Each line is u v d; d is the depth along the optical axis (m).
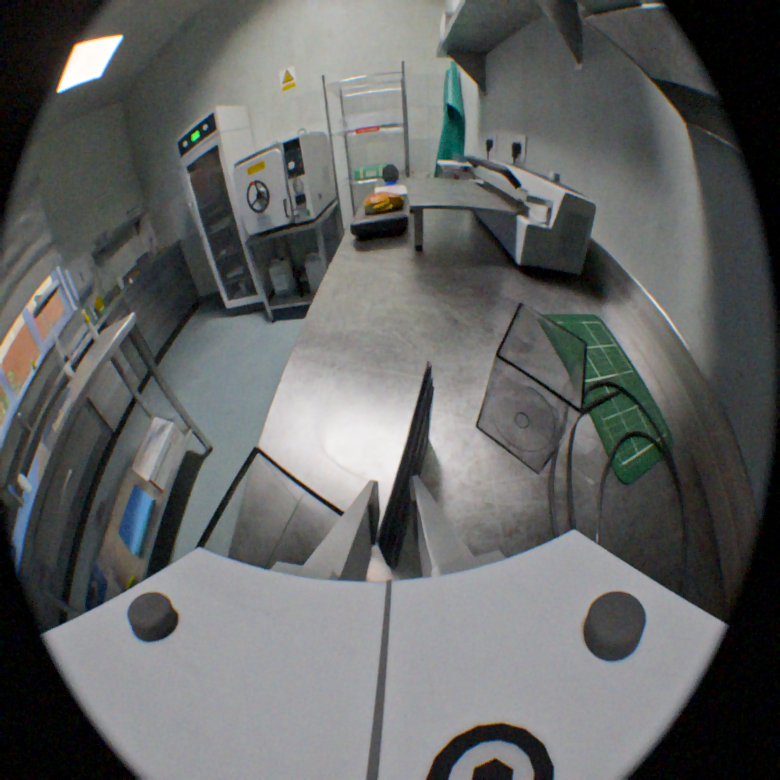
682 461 0.111
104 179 0.909
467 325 0.301
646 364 0.216
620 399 0.190
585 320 0.288
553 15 0.142
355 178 1.436
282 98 1.376
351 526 0.069
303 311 2.122
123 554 0.546
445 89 1.026
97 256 1.094
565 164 0.378
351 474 0.193
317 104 1.443
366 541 0.080
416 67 1.233
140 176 1.447
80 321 0.958
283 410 0.242
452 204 0.383
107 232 1.177
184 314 2.350
